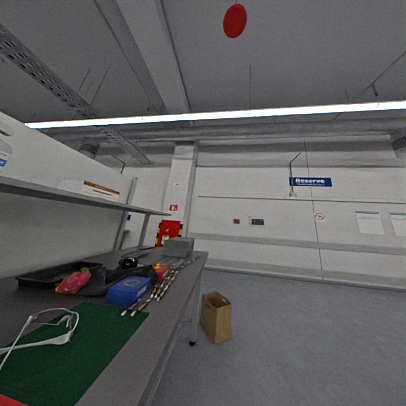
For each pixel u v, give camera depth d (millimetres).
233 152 3686
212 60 2058
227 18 1086
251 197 3184
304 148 3447
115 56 2087
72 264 673
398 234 2626
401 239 2599
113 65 2212
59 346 273
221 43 1859
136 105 2955
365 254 2601
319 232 2819
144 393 212
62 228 761
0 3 1630
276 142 3606
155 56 1866
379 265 2521
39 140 643
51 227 712
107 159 4204
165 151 4002
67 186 594
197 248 3040
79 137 3372
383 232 2669
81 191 582
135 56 2070
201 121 3293
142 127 3642
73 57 2136
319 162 3282
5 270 567
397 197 2829
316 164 3276
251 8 1545
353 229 2755
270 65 2073
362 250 2611
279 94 2510
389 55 1870
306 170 3263
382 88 2293
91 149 3292
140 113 3169
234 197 3258
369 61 1948
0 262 553
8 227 567
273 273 2703
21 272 614
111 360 252
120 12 1639
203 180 3544
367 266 2540
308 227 2875
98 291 453
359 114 2819
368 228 2723
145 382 222
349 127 2496
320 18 1585
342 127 2510
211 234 3075
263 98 2607
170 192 3069
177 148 3427
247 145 3696
